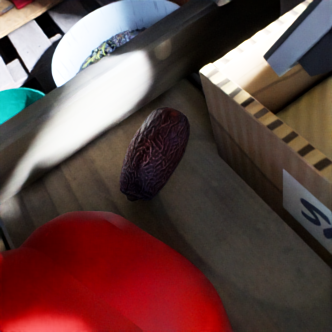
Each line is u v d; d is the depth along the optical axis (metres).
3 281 0.109
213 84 0.148
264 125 0.132
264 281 0.163
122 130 0.226
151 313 0.105
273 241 0.171
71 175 0.217
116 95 0.213
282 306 0.157
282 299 0.158
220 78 0.148
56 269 0.113
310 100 0.184
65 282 0.110
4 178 0.205
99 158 0.219
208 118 0.216
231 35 0.233
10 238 0.204
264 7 0.234
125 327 0.103
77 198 0.208
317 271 0.160
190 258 0.176
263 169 0.157
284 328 0.152
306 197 0.136
